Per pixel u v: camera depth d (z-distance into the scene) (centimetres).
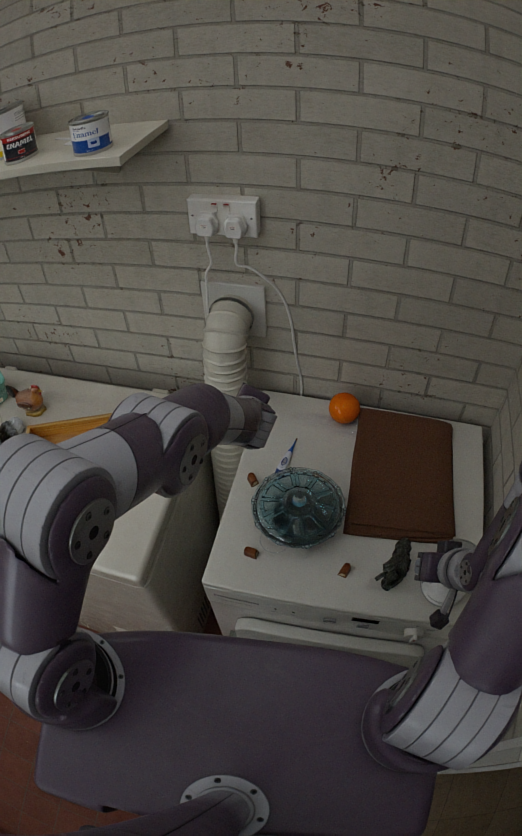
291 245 103.6
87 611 148.3
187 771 40.7
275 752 42.2
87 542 35.1
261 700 46.2
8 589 33.4
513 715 29.9
